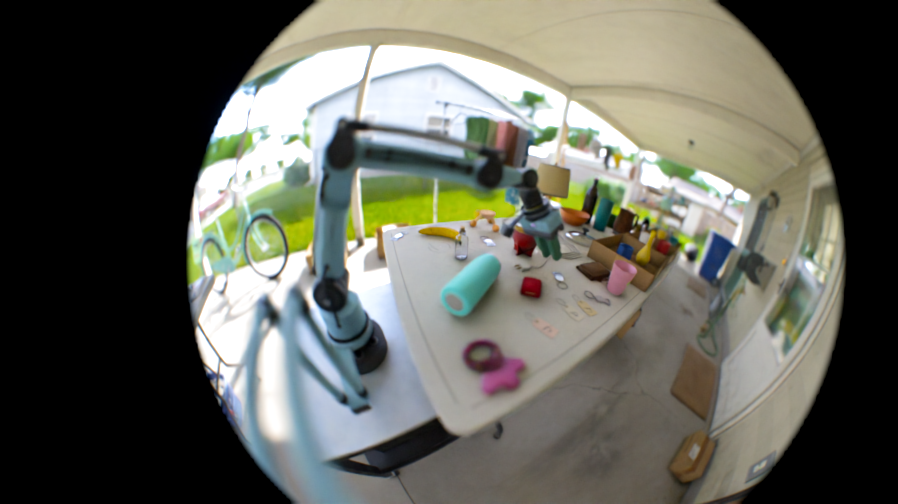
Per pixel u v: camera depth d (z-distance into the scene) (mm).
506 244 750
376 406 282
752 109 469
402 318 361
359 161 208
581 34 901
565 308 488
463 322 392
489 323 405
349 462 193
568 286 580
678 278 2701
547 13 692
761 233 1278
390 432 246
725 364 1013
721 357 1193
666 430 691
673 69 834
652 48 707
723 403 654
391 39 801
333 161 173
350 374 195
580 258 767
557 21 783
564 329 425
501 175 334
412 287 447
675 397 897
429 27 859
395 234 661
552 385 314
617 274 552
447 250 631
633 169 3999
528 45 1289
